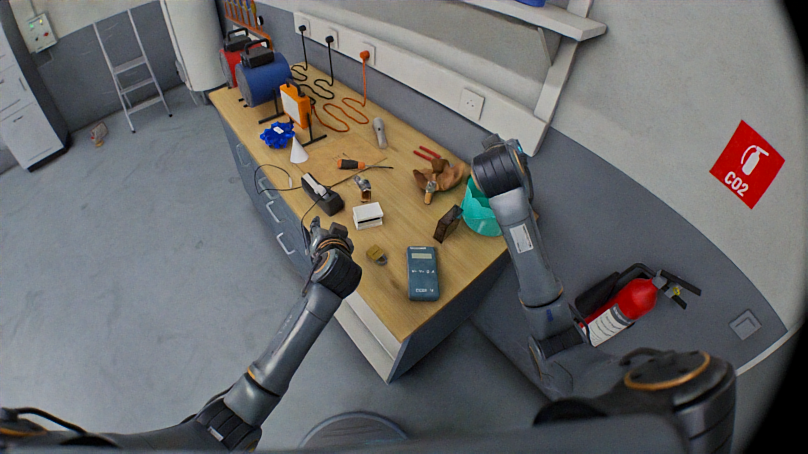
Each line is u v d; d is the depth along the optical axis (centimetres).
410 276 76.9
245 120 138.5
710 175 43.0
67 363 132.1
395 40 114.4
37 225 210.3
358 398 131.5
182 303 167.1
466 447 7.2
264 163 115.7
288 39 191.4
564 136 75.0
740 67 29.0
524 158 40.1
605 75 58.3
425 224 92.8
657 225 58.9
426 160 114.1
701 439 6.6
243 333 155.4
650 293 57.8
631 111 56.2
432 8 92.5
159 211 220.4
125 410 119.6
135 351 143.8
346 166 109.3
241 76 126.0
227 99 154.9
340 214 96.7
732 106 33.8
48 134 260.6
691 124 44.1
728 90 33.5
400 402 129.2
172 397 128.2
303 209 98.6
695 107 41.9
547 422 14.6
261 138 119.0
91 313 157.7
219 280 178.7
